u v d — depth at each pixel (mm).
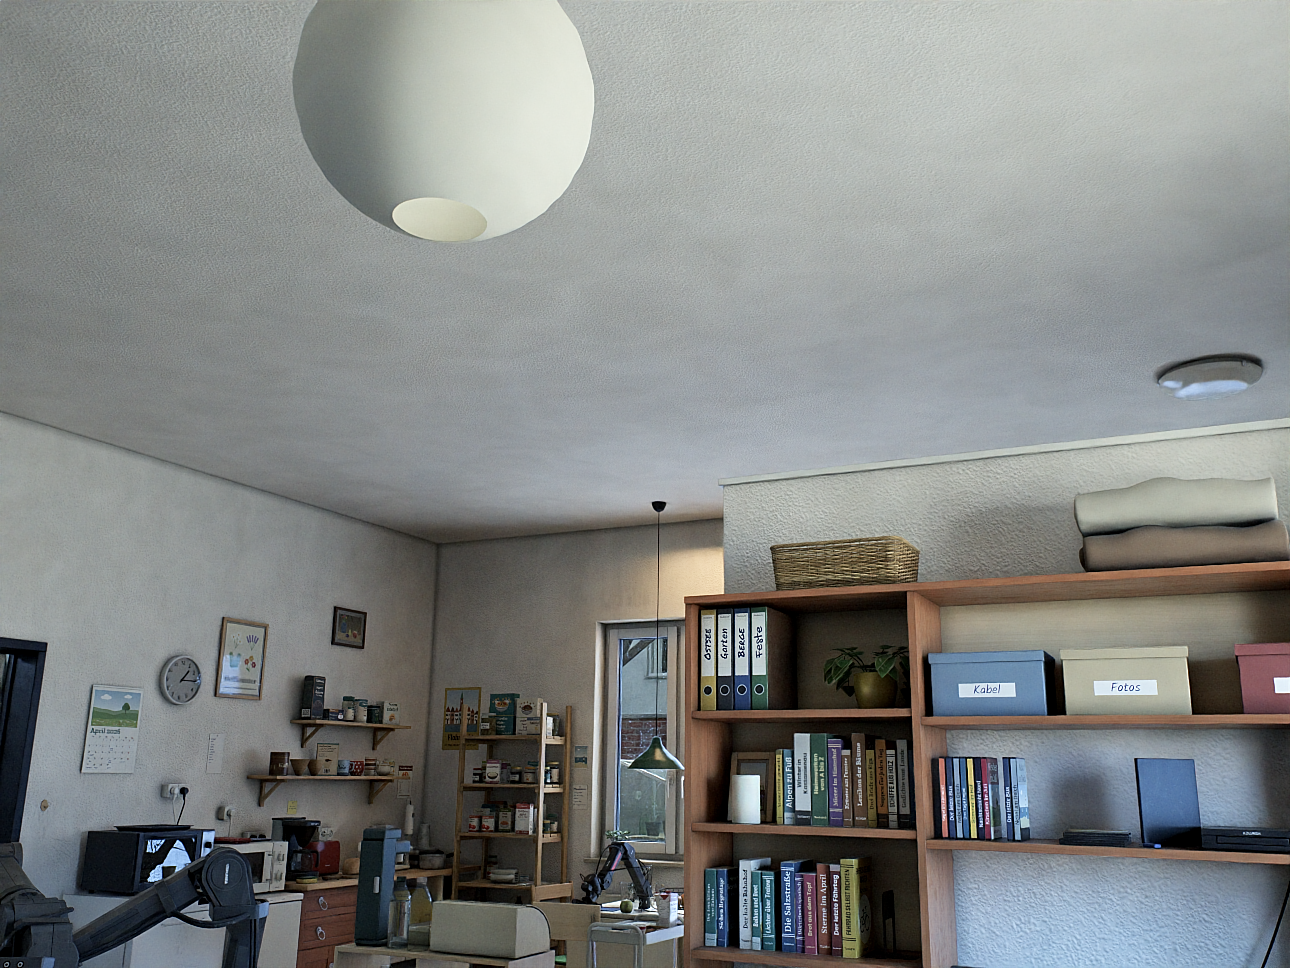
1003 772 2721
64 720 5570
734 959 2822
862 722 3097
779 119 2936
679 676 7473
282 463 6256
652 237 3582
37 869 5381
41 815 5422
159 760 6037
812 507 3322
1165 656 2596
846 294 3985
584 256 3719
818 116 2921
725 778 3173
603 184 3267
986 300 4023
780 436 5645
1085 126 2956
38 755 5434
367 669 7564
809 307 4098
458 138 1596
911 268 3778
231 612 6565
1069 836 2584
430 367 4751
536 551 8009
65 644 5611
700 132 2999
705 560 7430
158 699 6065
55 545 5611
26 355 4684
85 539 5762
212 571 6469
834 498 3299
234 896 1564
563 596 7834
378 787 7556
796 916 2865
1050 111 2891
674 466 6214
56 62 2751
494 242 3630
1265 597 2748
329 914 6346
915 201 3342
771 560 3341
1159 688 2589
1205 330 4270
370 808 7468
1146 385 4862
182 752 6173
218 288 4007
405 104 1570
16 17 2592
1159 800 2619
